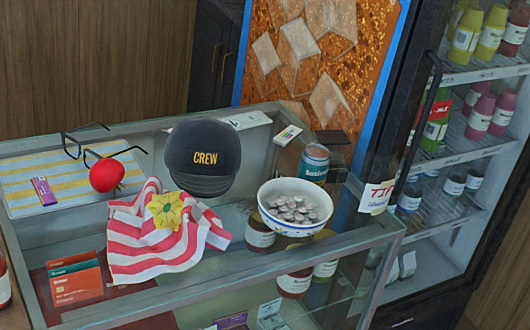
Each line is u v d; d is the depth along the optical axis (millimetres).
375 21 1361
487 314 2223
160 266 1123
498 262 2136
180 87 2772
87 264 1053
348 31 1448
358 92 1458
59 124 2559
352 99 1482
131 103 2686
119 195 1284
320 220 1292
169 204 1183
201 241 1140
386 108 1388
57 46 2356
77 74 2470
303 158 1330
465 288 2096
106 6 2366
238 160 1403
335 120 1557
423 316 2077
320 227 1237
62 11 2286
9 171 1285
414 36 1270
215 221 1227
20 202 1214
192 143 1324
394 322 1953
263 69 1820
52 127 2550
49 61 2375
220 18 2372
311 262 1250
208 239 1192
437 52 1284
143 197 1185
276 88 1776
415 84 1307
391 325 1984
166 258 1162
